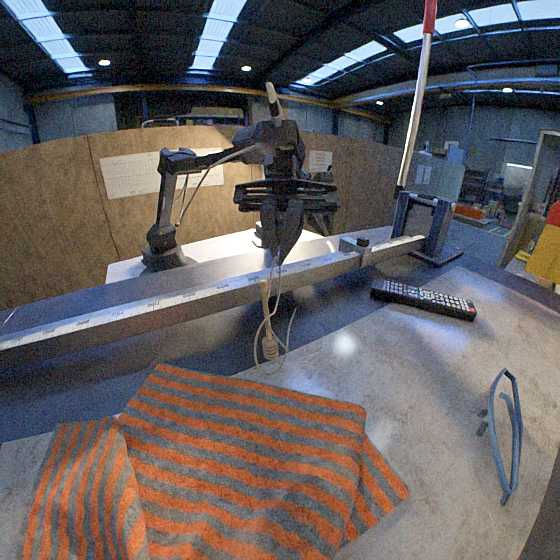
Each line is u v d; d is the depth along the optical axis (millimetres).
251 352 278
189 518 109
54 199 1081
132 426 171
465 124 8694
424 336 294
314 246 623
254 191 306
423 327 312
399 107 11268
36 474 107
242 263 520
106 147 1134
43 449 129
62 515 84
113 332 235
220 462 153
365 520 111
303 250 595
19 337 182
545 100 4997
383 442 169
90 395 196
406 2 3019
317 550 80
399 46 4959
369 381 233
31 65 3437
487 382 210
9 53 2541
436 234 512
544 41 2421
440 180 3303
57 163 1005
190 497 125
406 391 217
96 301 364
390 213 2927
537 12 1791
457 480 126
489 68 4251
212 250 894
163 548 88
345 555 93
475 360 243
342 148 2060
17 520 69
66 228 1195
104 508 94
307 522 94
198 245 949
